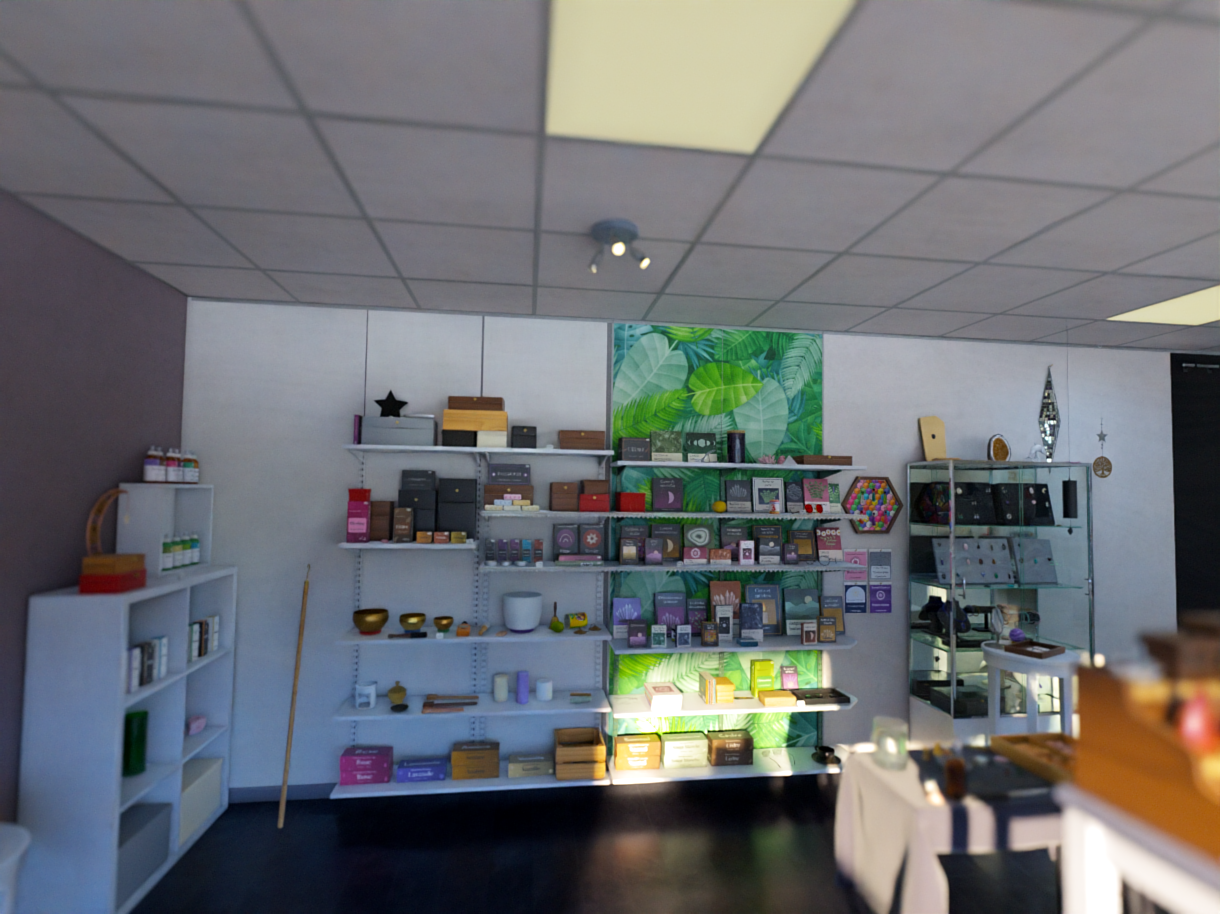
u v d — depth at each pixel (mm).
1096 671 1106
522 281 2748
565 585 3237
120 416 2555
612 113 1520
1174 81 1374
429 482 3046
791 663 3392
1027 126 1549
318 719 3043
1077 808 1111
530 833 2740
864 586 3458
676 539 3298
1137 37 1245
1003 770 1914
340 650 3070
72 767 2089
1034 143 1623
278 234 2276
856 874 1971
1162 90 1405
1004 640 3127
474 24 1236
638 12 1199
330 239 2315
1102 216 2034
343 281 2783
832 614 3374
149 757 2498
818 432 3468
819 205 1986
